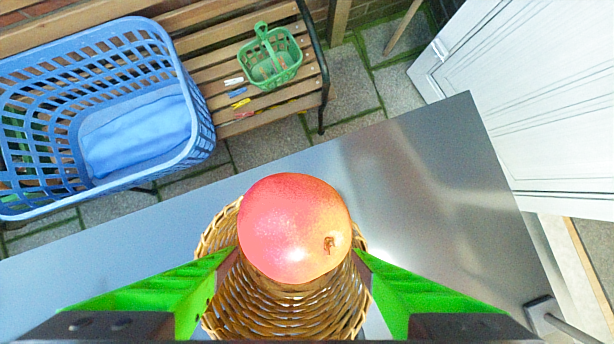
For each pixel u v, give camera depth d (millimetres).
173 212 475
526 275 461
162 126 823
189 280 94
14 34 599
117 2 610
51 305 468
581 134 710
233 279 404
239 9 931
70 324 64
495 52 803
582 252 1233
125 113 855
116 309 82
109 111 856
